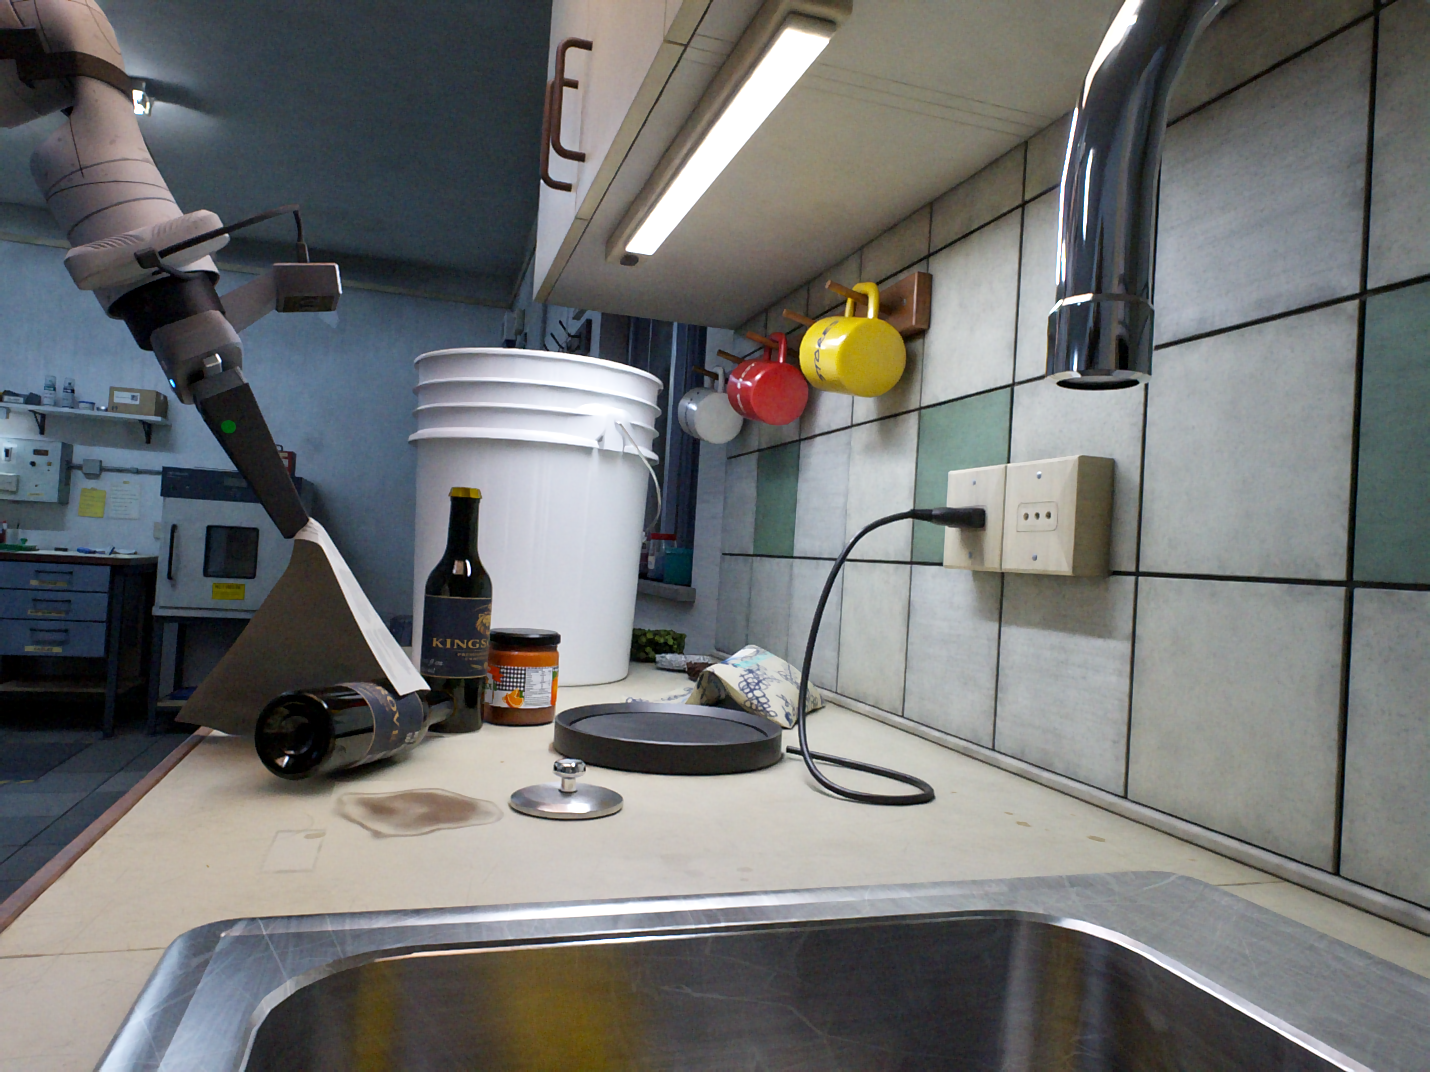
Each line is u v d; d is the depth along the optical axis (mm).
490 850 479
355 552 5530
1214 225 593
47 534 5060
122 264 564
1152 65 234
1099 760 659
